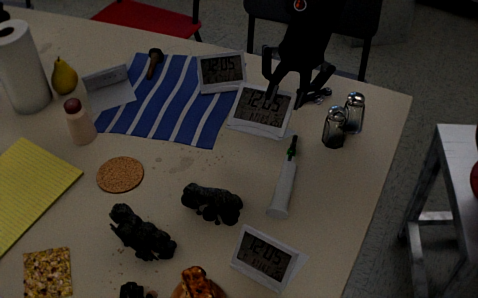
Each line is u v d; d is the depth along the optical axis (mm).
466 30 2638
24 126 1194
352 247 953
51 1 2961
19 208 1023
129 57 1350
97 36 1424
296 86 1250
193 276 792
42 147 1146
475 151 1306
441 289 1273
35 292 891
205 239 977
